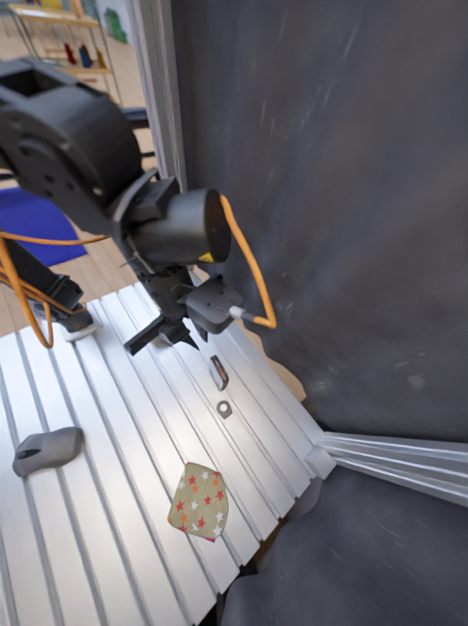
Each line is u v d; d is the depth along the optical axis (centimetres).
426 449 21.9
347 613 18.7
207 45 23.4
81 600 27.6
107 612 27.4
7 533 29.7
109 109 13.1
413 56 12.2
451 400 20.0
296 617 22.5
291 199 23.6
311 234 24.1
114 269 165.3
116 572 29.2
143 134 295.5
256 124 22.1
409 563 20.0
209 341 49.5
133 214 15.0
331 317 27.1
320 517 32.8
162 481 35.5
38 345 43.5
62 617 27.4
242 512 35.3
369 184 17.3
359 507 28.3
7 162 13.2
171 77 26.4
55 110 10.8
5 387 39.8
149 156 243.4
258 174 26.0
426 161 13.4
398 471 25.0
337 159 17.8
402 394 24.6
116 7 533.9
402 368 23.3
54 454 32.5
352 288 22.0
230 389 44.4
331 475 37.5
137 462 35.9
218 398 43.2
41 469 33.7
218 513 33.6
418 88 12.8
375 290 20.7
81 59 248.8
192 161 36.0
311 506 52.1
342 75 15.0
